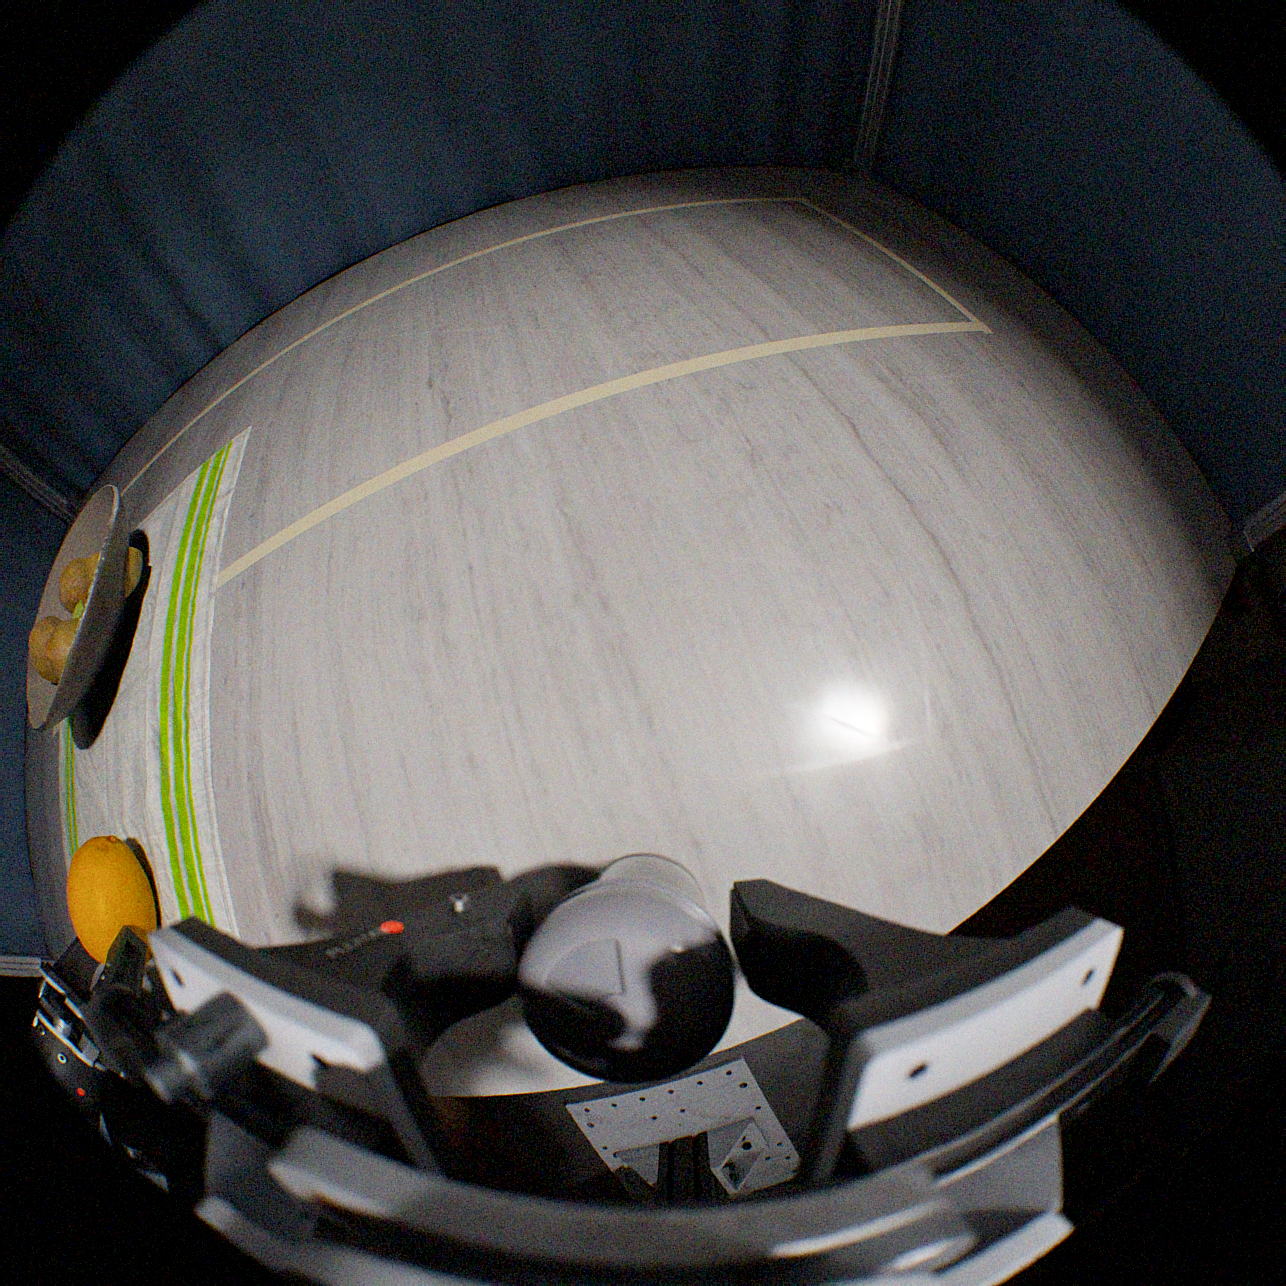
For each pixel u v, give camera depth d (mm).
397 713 168
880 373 235
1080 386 246
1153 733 807
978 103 210
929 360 243
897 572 183
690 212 345
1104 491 202
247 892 132
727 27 224
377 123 230
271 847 143
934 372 238
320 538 205
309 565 199
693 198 366
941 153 324
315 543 204
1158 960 500
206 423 280
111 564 146
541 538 196
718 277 281
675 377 234
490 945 70
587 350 248
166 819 140
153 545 222
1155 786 717
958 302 281
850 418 219
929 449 211
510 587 187
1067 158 171
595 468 210
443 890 141
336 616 186
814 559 187
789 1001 66
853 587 181
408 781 157
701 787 155
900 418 220
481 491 208
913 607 177
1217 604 165
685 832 149
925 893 133
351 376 264
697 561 188
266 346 322
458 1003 61
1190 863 504
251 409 271
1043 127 164
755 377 232
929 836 141
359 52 129
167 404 333
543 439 219
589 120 328
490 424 226
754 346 244
